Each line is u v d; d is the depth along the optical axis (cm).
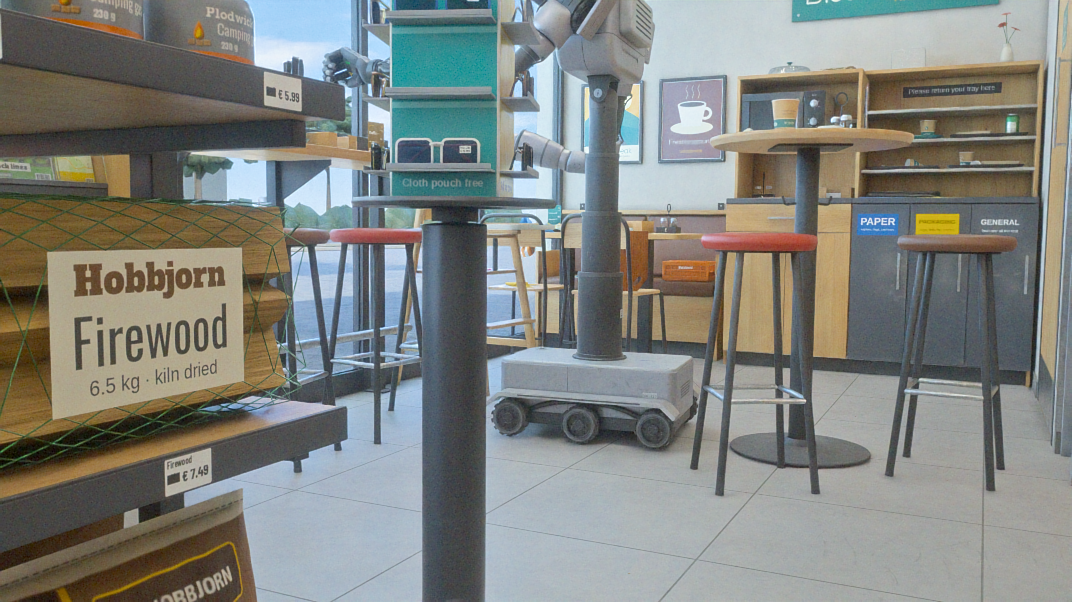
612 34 313.4
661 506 254.5
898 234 474.2
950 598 192.8
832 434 345.8
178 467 68.9
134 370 68.1
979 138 479.0
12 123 91.2
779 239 259.0
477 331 152.0
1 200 62.2
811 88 541.9
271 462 77.9
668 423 314.3
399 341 380.2
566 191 618.6
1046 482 282.5
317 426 83.2
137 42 63.9
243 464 75.0
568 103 613.7
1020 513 251.2
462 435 151.8
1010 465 302.6
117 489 64.0
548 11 300.0
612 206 338.4
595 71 325.8
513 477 282.5
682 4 575.0
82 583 73.1
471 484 153.3
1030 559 216.1
